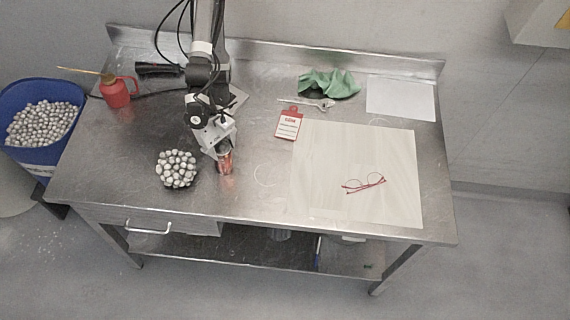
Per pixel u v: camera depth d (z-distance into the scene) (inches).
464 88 58.62
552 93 57.72
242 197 45.28
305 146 49.31
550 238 81.12
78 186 44.97
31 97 62.14
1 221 77.13
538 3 40.06
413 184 47.25
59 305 69.72
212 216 43.94
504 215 83.31
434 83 56.08
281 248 66.61
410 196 46.38
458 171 78.55
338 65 55.82
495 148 70.70
